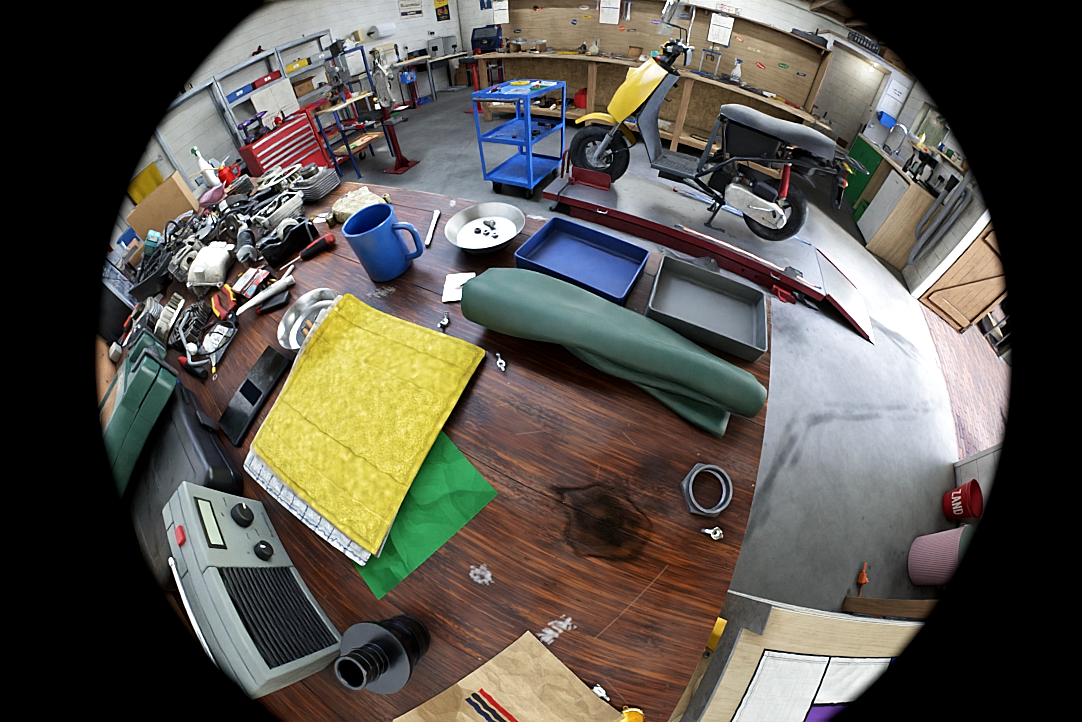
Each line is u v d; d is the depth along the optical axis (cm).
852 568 80.6
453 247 45.9
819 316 157.2
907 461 102.7
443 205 53.0
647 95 119.9
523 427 30.8
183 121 135.7
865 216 213.8
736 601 25.5
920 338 151.2
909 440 109.1
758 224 158.9
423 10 327.6
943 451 101.0
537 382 33.5
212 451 23.2
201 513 14.4
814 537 91.8
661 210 178.6
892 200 164.0
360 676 11.8
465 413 31.5
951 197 106.9
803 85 177.6
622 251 43.7
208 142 182.0
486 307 32.0
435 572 23.0
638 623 20.6
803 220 138.8
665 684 17.1
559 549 24.5
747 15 240.2
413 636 17.4
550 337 30.5
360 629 14.9
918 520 83.7
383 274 40.5
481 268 43.1
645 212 176.3
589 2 200.0
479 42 408.8
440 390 31.1
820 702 13.8
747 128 127.2
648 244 184.7
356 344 34.1
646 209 178.3
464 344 34.5
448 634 19.9
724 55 196.6
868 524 89.9
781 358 140.0
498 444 29.8
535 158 225.9
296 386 30.7
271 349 34.6
